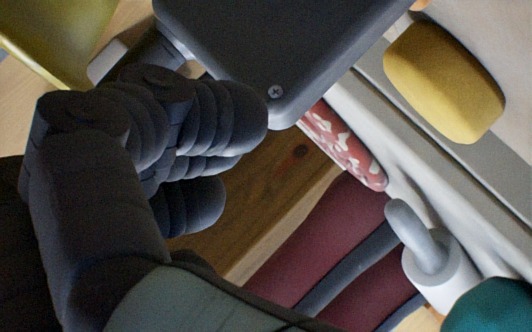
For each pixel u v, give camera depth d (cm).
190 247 165.6
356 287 123.7
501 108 55.3
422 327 265.0
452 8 50.0
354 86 78.0
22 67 119.4
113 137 15.3
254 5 33.1
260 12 33.1
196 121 17.4
